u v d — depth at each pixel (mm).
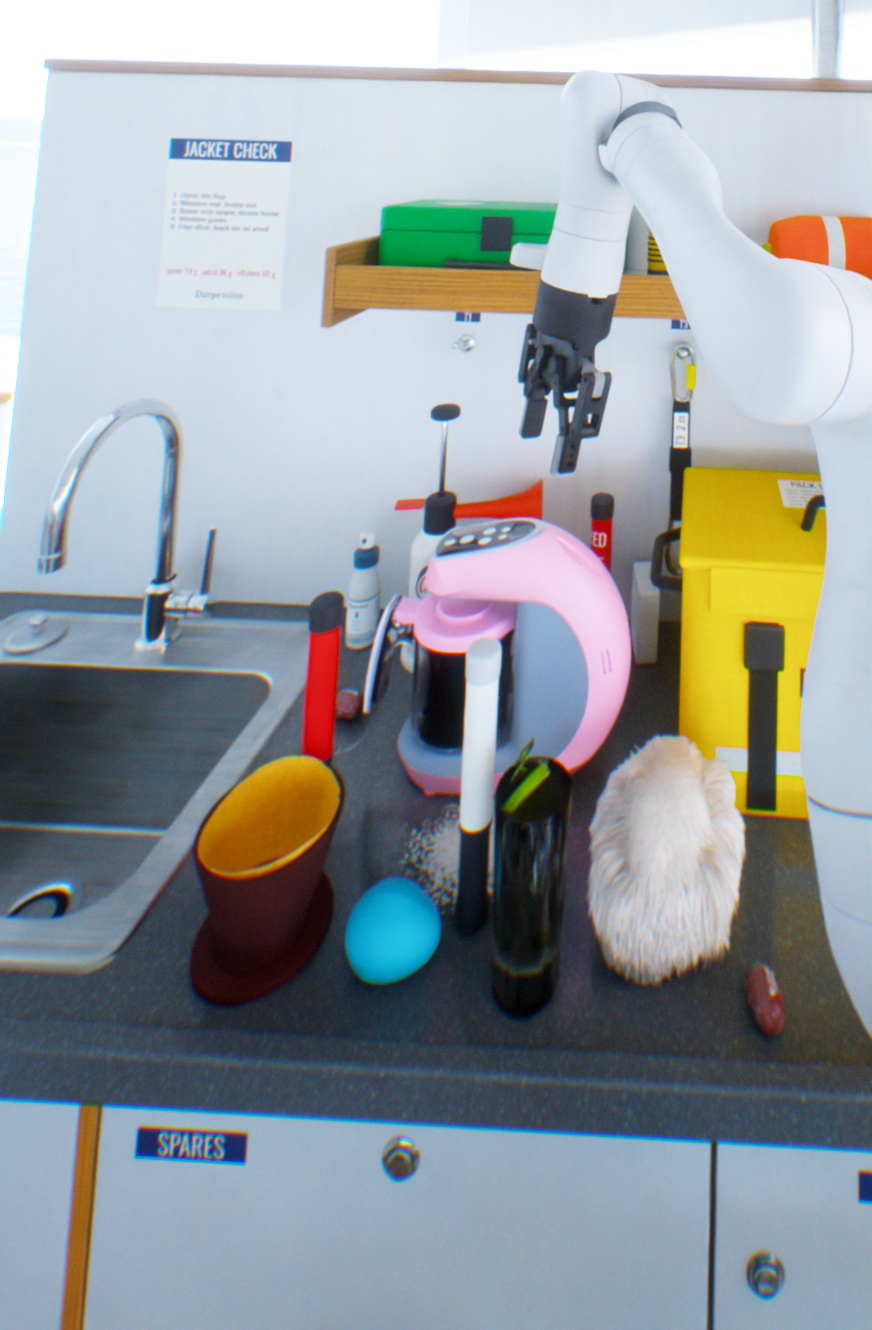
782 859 695
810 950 615
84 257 1111
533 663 760
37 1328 516
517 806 587
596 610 772
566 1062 523
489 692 638
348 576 1062
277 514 1072
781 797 738
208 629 999
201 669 925
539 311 635
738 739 745
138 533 1073
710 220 446
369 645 979
